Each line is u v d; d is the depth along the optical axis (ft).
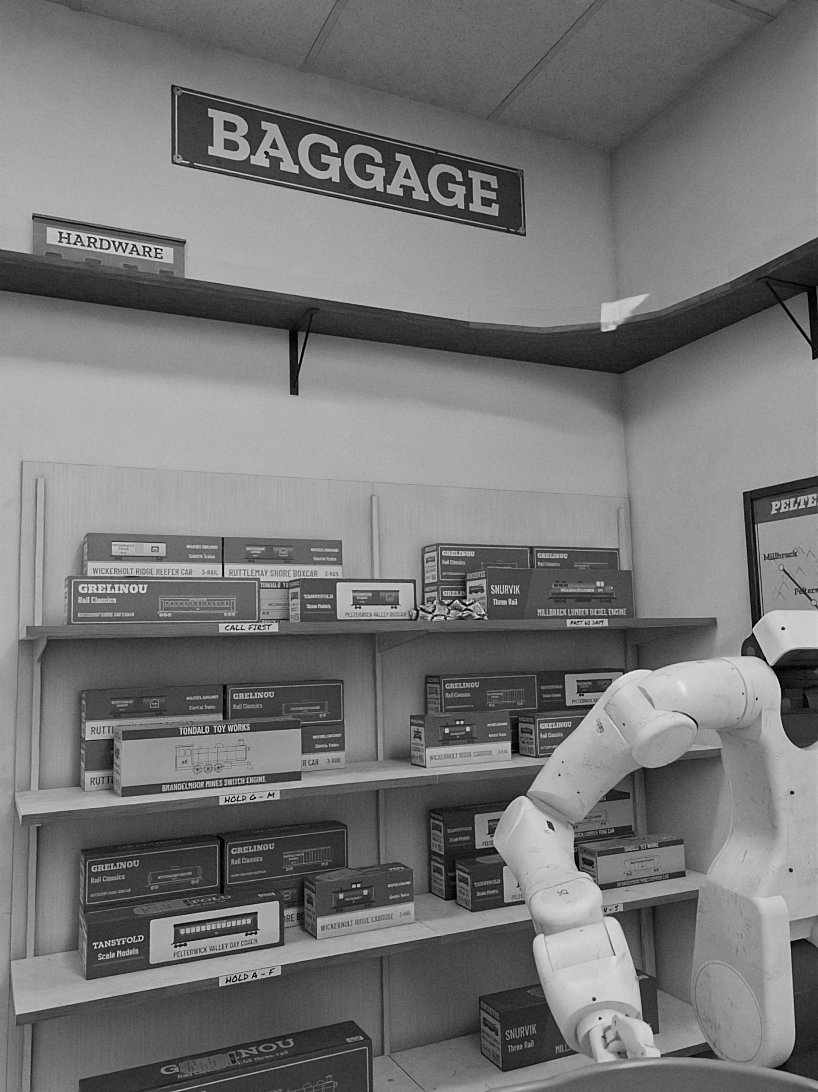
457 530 8.530
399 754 8.017
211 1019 7.082
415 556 8.307
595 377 9.513
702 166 8.643
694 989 4.386
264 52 8.155
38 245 7.150
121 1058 6.777
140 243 7.503
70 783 6.833
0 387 6.979
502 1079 7.130
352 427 8.230
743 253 8.144
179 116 7.838
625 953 3.062
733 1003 4.162
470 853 7.822
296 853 7.167
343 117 8.554
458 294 8.889
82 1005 5.676
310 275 8.220
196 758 6.467
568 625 7.581
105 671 7.030
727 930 4.203
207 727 6.525
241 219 7.992
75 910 6.752
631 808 9.032
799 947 4.327
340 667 7.869
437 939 6.753
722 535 8.283
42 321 7.168
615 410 9.579
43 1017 5.576
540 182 9.487
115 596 6.399
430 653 8.262
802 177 7.579
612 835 8.491
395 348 8.515
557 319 9.382
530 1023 7.391
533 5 7.656
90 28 7.604
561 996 2.994
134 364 7.441
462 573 8.107
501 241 9.185
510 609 7.736
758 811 4.240
